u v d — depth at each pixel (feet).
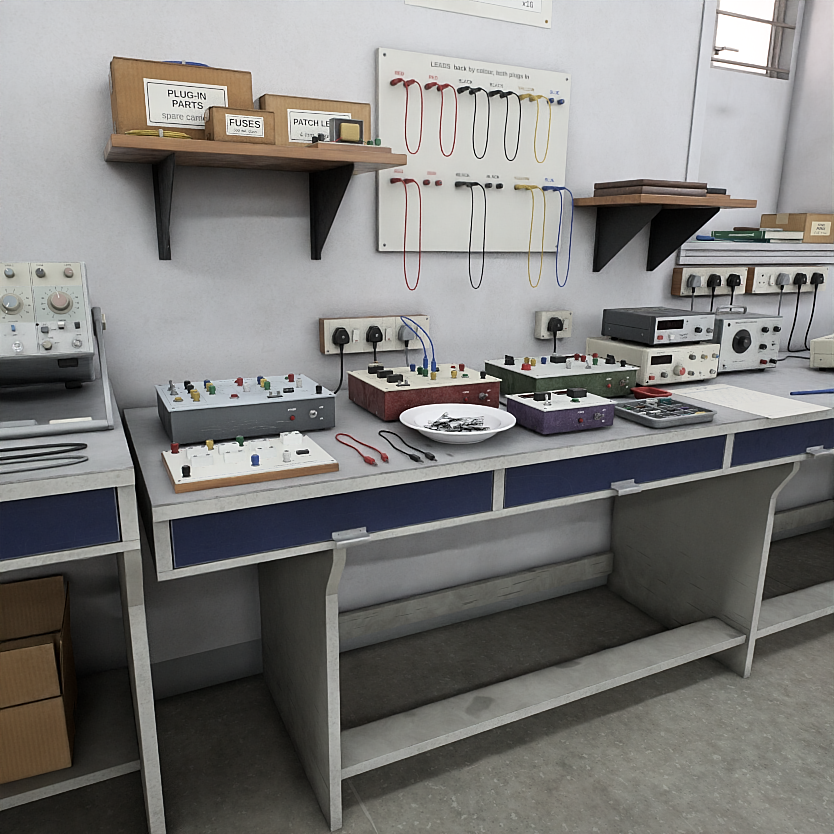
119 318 4.761
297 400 4.254
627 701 5.583
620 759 4.960
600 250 6.349
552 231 6.066
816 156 8.147
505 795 4.626
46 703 4.136
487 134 5.301
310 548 3.626
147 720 3.508
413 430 4.435
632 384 5.429
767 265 7.425
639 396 5.311
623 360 5.423
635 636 6.497
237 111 3.985
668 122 6.416
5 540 2.883
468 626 6.623
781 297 7.368
